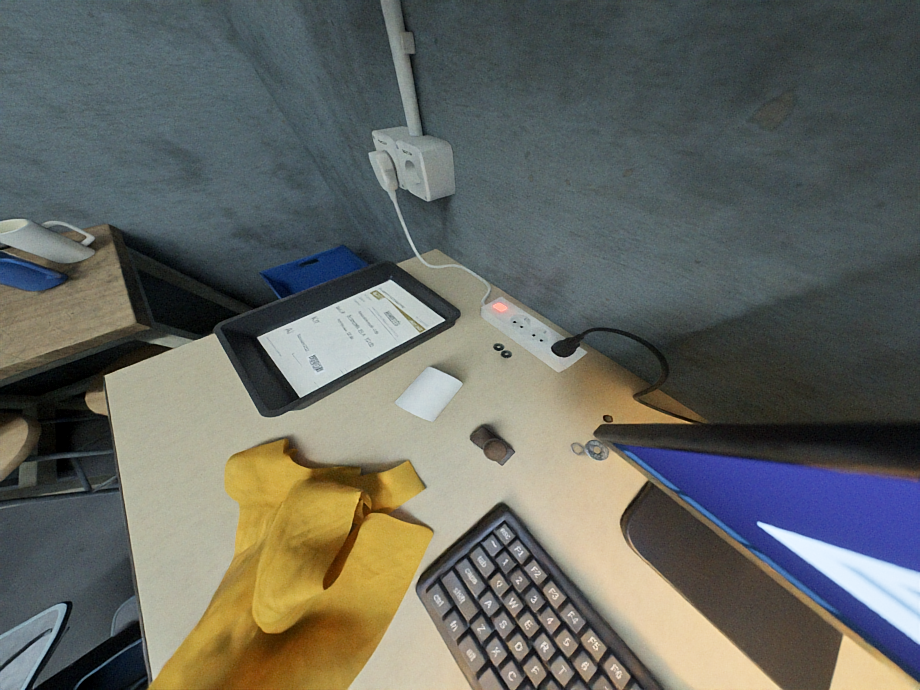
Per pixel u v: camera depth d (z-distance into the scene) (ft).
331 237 3.400
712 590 0.763
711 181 0.547
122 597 2.221
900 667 0.430
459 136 0.956
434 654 0.696
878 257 0.462
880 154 0.388
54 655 2.016
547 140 0.733
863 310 0.526
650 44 0.469
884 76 0.345
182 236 2.444
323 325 1.398
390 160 1.143
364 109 1.265
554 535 0.863
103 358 2.935
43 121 1.570
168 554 0.810
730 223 0.576
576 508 0.912
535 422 1.103
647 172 0.617
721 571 0.790
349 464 0.984
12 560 2.352
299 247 3.246
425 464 0.990
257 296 3.467
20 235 1.518
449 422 1.094
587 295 1.098
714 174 0.536
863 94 0.364
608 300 1.030
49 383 2.812
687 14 0.419
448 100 0.874
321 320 1.422
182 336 1.793
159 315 2.913
